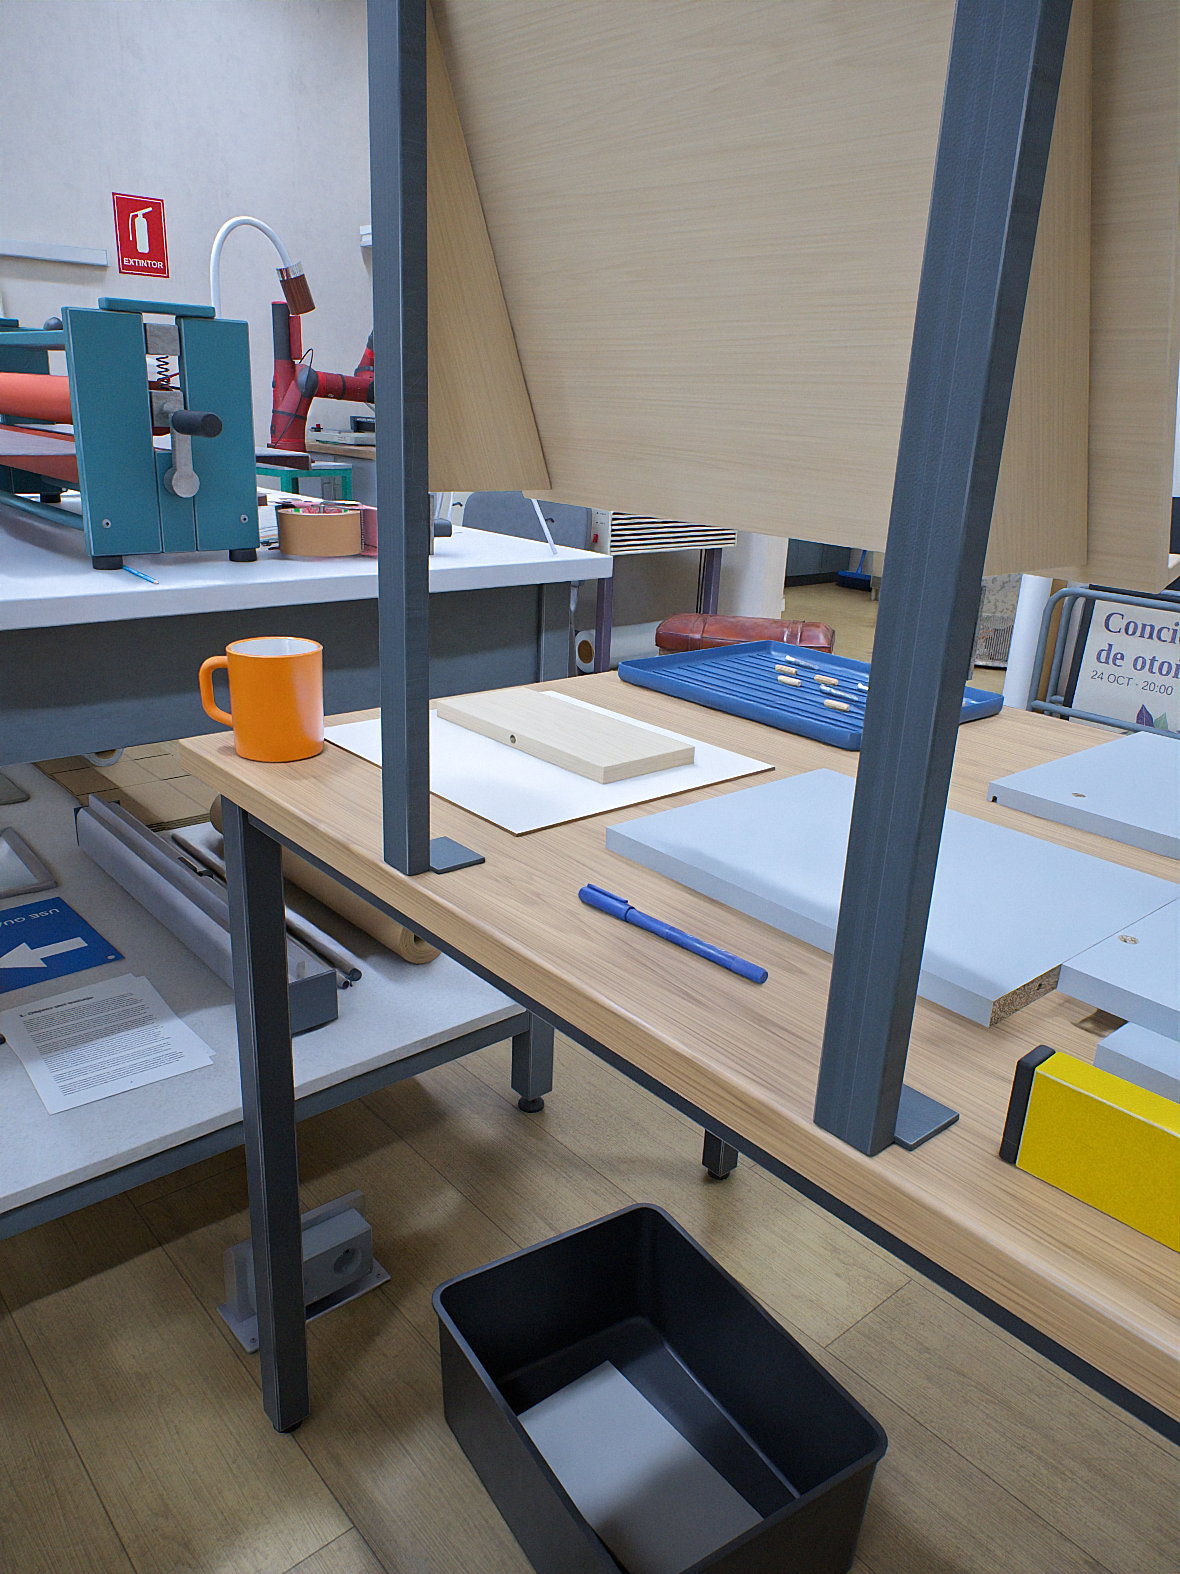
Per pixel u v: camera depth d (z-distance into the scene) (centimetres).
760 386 58.1
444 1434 127.3
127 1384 131.8
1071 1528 119.8
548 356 69.2
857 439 55.3
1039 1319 43.6
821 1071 50.2
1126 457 45.9
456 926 71.1
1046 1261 43.6
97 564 125.9
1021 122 36.0
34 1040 158.5
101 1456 122.9
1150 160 39.9
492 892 73.5
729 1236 159.5
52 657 116.7
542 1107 185.9
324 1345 138.4
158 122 461.8
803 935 68.7
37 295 450.9
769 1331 122.9
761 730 112.8
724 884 73.1
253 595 123.8
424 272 63.8
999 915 69.7
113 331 120.3
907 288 49.2
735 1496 120.7
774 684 130.3
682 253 57.4
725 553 425.1
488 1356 132.1
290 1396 124.6
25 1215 131.5
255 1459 123.3
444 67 62.5
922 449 40.8
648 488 68.5
